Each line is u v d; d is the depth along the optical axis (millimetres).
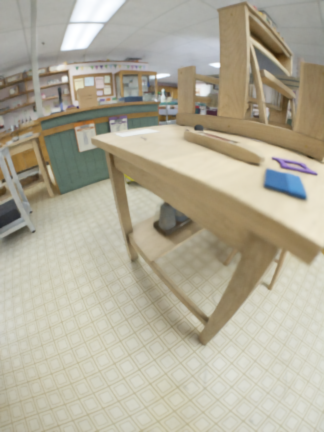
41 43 1311
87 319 664
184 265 948
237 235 264
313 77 247
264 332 582
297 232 129
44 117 1201
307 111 314
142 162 321
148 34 1959
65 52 2010
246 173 235
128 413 326
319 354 400
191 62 3869
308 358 408
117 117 1681
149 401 377
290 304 670
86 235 1164
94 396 367
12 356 400
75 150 1597
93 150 1729
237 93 461
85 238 1138
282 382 361
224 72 453
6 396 228
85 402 335
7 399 220
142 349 567
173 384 440
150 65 4204
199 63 3922
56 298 735
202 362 513
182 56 3326
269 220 151
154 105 1902
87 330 617
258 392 357
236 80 438
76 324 634
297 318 596
